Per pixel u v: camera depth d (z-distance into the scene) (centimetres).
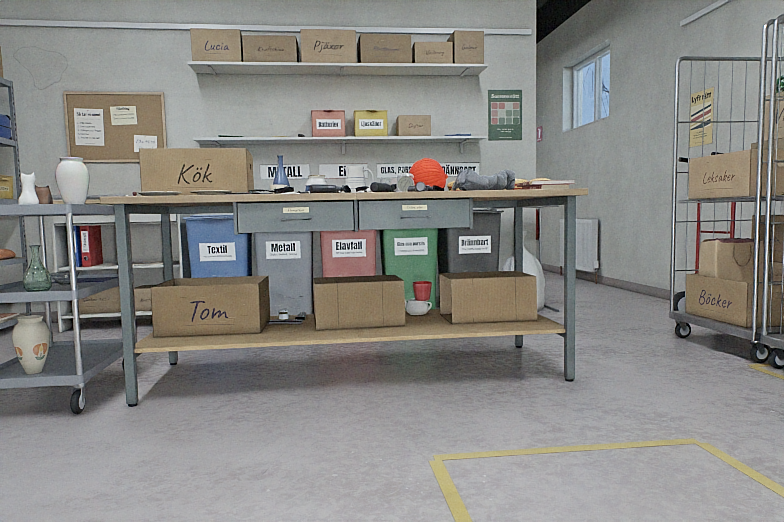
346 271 448.1
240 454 204.6
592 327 412.0
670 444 205.3
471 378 291.5
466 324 298.9
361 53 463.9
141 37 471.2
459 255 456.7
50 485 185.0
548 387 274.1
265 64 455.0
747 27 423.7
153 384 294.1
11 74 462.8
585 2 671.0
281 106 488.0
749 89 423.0
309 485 179.8
